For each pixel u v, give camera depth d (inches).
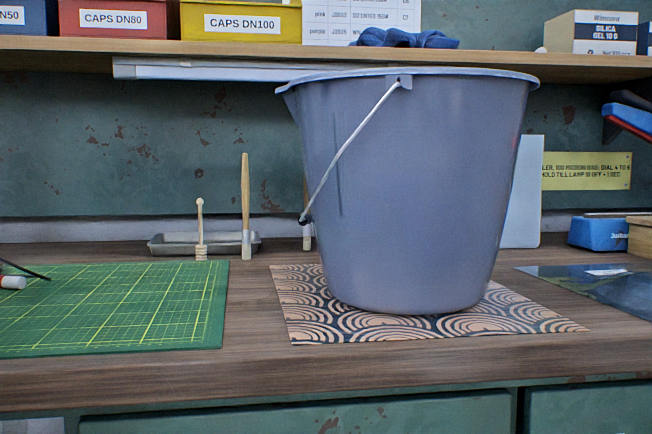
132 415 21.25
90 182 45.13
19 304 27.20
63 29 34.78
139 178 45.69
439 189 23.34
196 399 20.37
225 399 21.73
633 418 24.29
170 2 37.89
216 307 26.76
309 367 20.88
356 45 39.67
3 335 22.59
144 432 21.03
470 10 48.32
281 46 36.66
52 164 44.53
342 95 23.58
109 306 26.89
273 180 47.39
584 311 26.60
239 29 36.38
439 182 23.27
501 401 23.21
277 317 25.51
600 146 51.69
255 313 26.14
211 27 36.10
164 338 22.27
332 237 25.84
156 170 45.82
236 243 40.60
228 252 40.87
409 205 23.51
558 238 49.50
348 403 22.31
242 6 36.27
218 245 40.59
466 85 22.52
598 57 40.17
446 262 24.36
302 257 40.20
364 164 23.68
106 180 45.31
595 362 22.74
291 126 47.10
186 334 22.77
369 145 23.39
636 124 42.36
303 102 25.86
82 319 24.78
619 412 24.15
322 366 20.95
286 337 22.75
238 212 47.25
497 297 28.94
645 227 40.05
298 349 21.36
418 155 22.98
